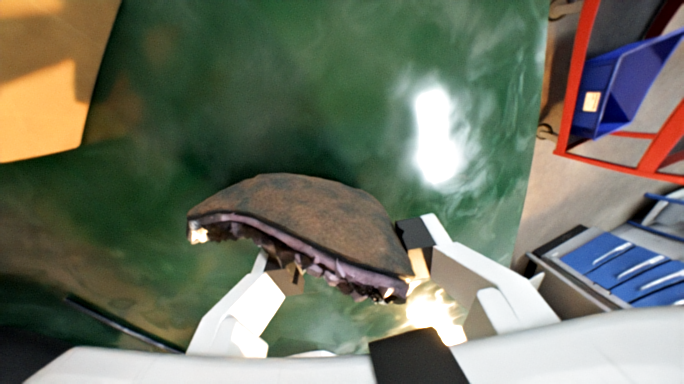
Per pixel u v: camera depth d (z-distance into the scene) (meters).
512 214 0.146
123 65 0.064
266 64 0.075
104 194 0.085
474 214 0.137
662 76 1.032
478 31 0.081
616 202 1.661
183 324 0.138
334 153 0.098
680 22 0.883
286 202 0.067
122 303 0.118
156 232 0.099
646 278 1.117
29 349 0.109
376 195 0.114
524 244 1.597
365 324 0.180
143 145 0.079
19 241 0.086
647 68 0.699
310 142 0.093
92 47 0.055
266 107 0.082
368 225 0.067
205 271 0.117
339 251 0.054
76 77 0.056
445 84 0.091
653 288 1.068
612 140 1.226
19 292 0.100
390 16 0.074
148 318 0.129
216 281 0.123
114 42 0.060
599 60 0.677
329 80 0.082
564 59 0.871
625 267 1.210
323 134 0.092
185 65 0.069
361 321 0.176
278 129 0.088
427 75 0.087
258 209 0.065
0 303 0.101
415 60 0.083
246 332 0.056
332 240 0.057
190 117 0.078
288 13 0.068
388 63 0.082
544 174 1.239
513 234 0.159
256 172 0.095
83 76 0.058
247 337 0.056
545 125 0.974
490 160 0.117
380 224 0.070
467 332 0.050
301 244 0.058
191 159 0.086
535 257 1.593
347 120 0.091
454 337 0.244
